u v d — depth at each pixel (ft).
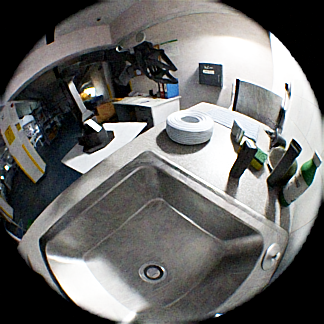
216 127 1.246
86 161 1.385
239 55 1.648
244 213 0.479
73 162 1.420
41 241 0.293
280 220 0.299
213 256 0.646
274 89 1.310
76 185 0.819
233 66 2.209
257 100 1.369
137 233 0.955
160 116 4.715
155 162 0.913
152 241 0.881
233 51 1.685
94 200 0.693
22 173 6.482
